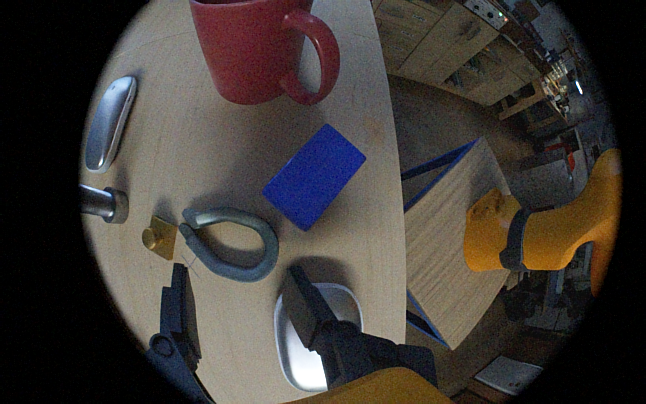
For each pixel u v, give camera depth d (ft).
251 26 0.243
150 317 0.262
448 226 1.221
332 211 0.499
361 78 0.609
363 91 0.600
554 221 0.664
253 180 0.455
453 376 3.955
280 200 0.308
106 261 0.230
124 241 0.286
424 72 4.798
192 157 0.411
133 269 0.281
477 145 1.481
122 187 0.311
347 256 0.488
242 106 0.477
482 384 3.385
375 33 0.688
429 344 3.983
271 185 0.308
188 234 0.349
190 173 0.403
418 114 5.186
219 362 0.307
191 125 0.421
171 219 0.364
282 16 0.257
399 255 0.530
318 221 0.484
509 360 3.925
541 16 2.774
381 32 3.381
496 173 1.510
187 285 0.199
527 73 3.900
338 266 0.476
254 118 0.482
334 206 0.503
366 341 0.239
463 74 5.621
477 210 1.297
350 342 0.215
